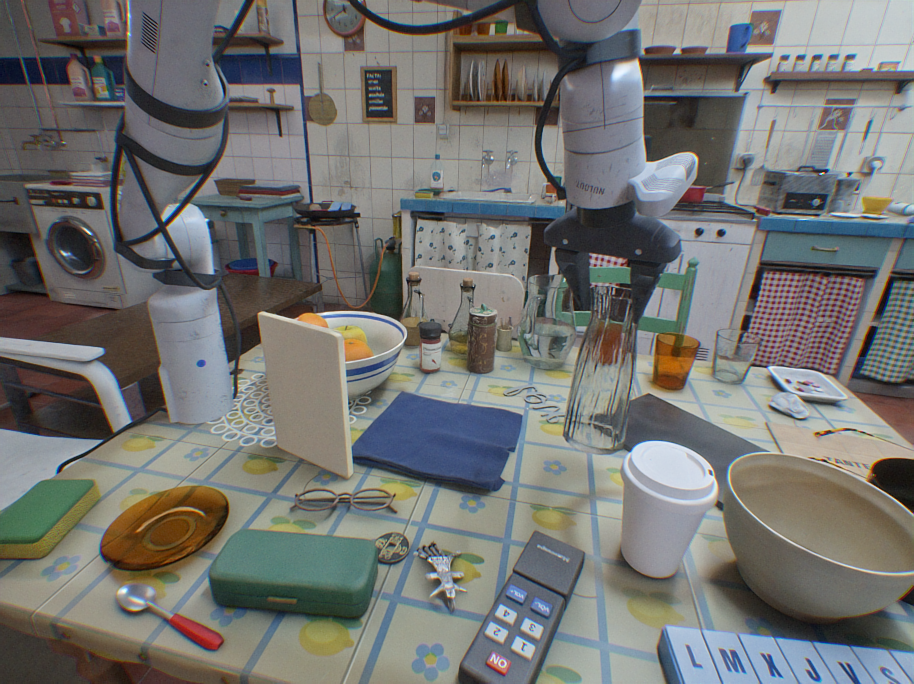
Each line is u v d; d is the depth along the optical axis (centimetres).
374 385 78.1
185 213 65.4
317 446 63.7
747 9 243.4
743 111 256.2
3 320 314.1
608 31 34.3
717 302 243.2
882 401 239.6
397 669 40.3
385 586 47.8
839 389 86.2
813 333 244.4
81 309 337.5
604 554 52.2
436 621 44.4
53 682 65.6
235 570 44.4
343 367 56.8
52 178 368.1
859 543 48.4
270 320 60.0
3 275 363.3
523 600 43.7
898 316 230.7
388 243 308.5
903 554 44.0
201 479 62.1
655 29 255.1
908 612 46.5
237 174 341.3
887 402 238.7
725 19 246.9
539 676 40.0
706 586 48.7
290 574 44.1
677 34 253.8
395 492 60.7
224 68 315.4
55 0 310.8
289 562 45.4
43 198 312.9
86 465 64.2
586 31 34.2
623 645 42.7
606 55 38.3
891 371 236.0
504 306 140.1
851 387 247.7
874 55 238.8
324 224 285.3
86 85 328.5
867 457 69.4
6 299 353.6
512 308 139.6
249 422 74.7
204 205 300.0
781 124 257.9
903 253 217.7
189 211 65.9
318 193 332.7
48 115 358.5
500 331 101.4
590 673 40.4
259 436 71.3
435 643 42.5
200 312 68.9
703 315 247.2
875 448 71.5
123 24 308.2
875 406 234.7
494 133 292.4
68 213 313.4
